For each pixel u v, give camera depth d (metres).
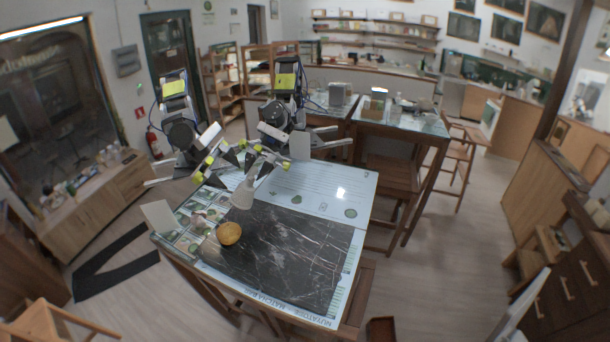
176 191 2.339
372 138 2.343
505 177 2.353
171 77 0.554
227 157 0.581
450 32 3.581
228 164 0.848
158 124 2.665
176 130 0.422
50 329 0.395
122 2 1.530
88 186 1.634
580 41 0.756
